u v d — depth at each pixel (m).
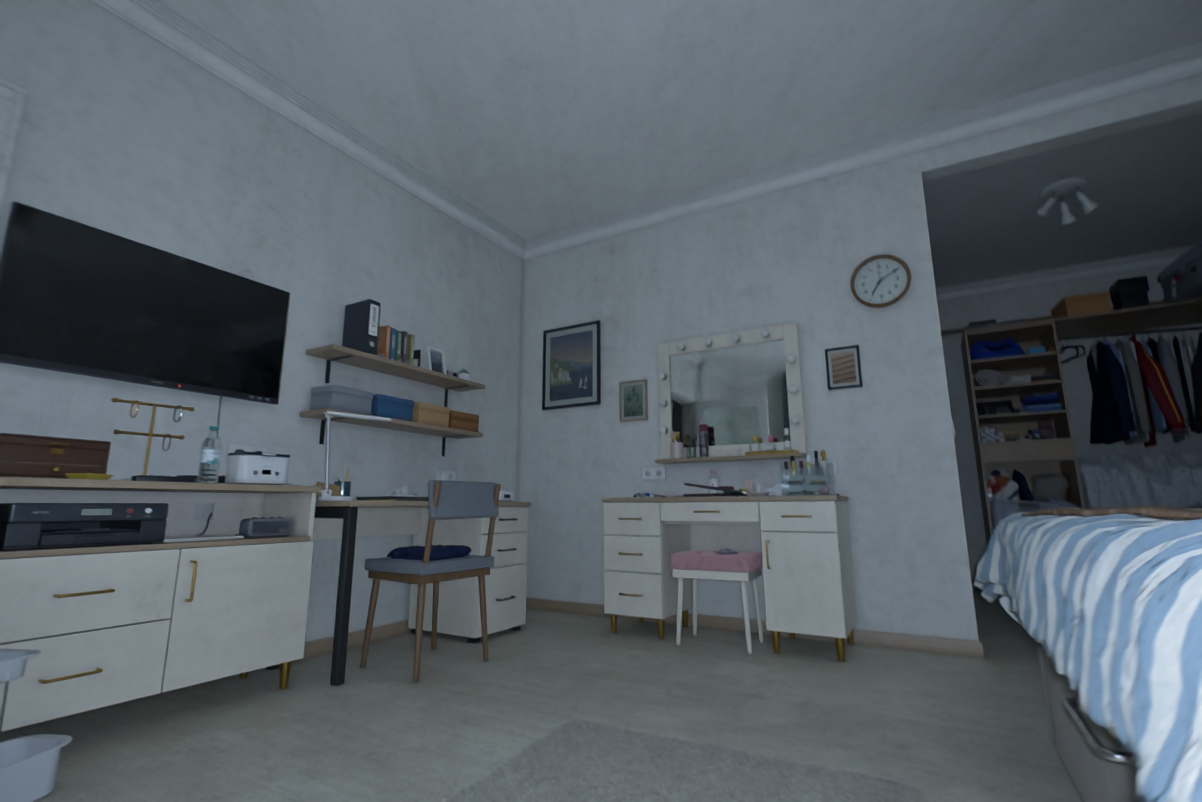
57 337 1.970
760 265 3.514
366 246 3.218
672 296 3.792
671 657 2.659
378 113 2.960
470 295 3.945
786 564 2.721
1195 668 0.386
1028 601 1.029
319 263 2.948
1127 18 2.399
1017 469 4.930
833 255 3.297
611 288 4.054
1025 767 1.534
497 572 3.113
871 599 2.913
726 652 2.746
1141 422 4.135
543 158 3.349
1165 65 2.618
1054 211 3.977
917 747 1.663
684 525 3.382
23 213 1.924
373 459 3.120
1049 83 2.767
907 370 3.002
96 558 1.724
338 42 2.507
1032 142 2.883
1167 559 0.511
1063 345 5.054
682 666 2.510
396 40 2.497
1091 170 3.490
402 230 3.463
